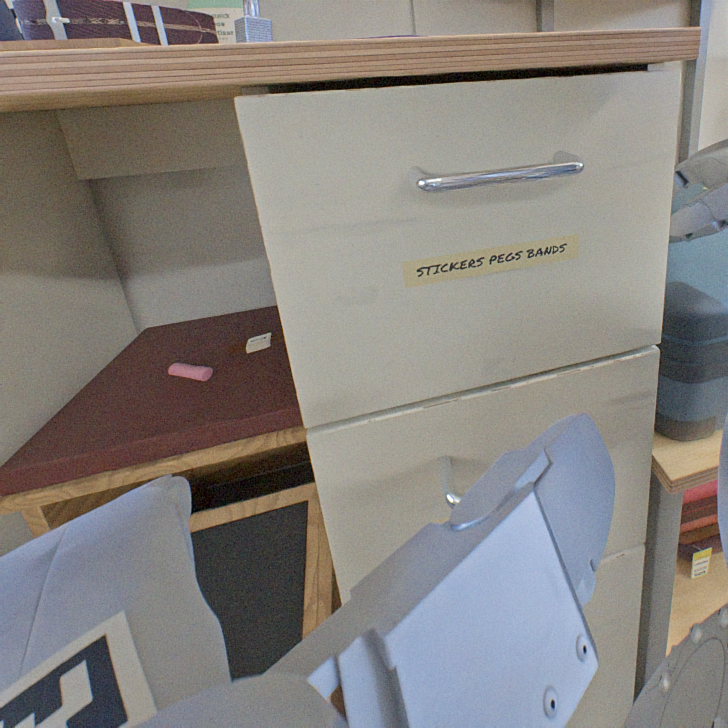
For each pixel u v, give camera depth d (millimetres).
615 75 229
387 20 643
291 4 605
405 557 67
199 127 583
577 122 230
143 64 167
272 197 199
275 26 607
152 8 197
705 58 772
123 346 613
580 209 245
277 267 208
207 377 490
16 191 470
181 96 310
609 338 276
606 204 248
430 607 54
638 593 358
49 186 515
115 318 603
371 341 231
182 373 493
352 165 204
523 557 63
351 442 245
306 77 183
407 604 55
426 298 233
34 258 483
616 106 234
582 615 64
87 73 163
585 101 228
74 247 543
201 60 171
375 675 51
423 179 183
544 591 62
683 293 356
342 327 225
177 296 667
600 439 105
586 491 86
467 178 183
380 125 203
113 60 164
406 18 650
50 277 502
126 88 167
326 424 244
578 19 721
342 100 196
